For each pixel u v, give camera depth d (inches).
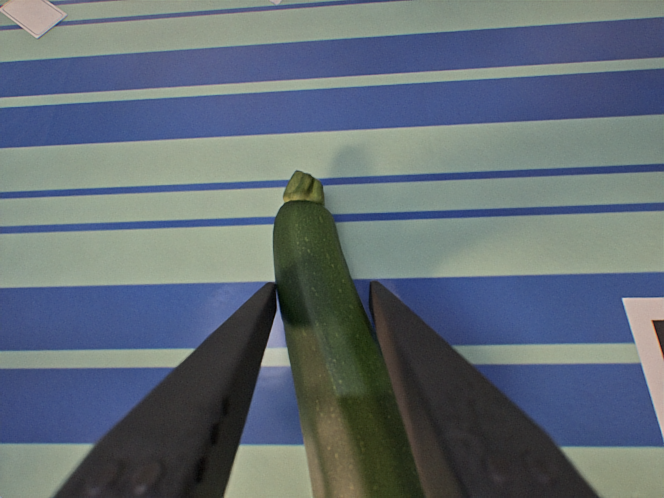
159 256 6.13
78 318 5.85
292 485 4.82
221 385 2.40
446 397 2.24
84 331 5.76
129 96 7.45
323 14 7.87
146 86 7.51
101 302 5.92
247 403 2.93
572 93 6.68
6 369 5.64
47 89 7.68
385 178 6.34
